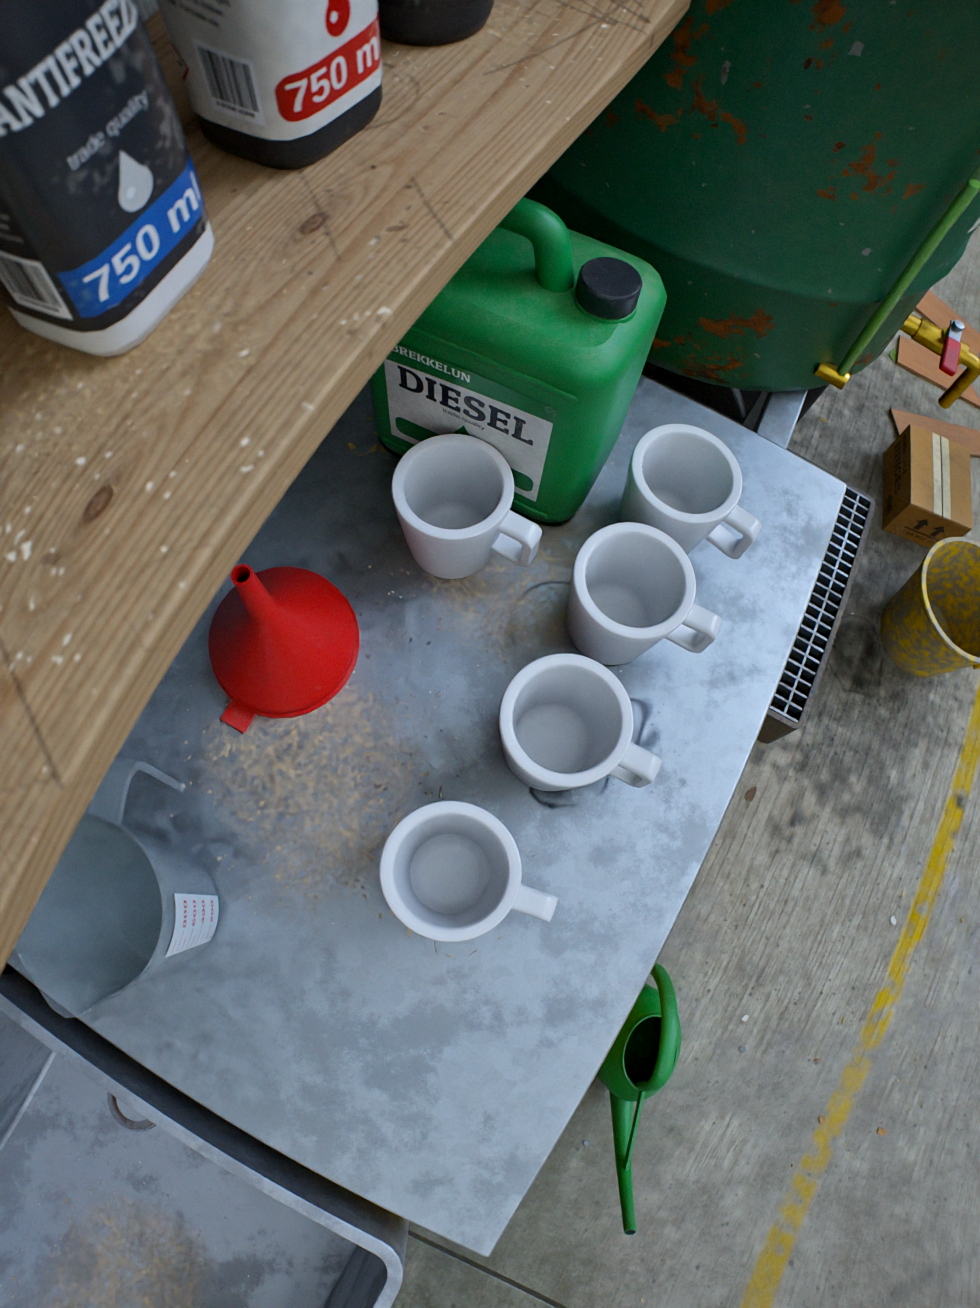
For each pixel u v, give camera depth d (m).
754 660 0.622
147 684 0.222
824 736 1.496
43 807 0.195
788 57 0.414
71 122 0.161
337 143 0.275
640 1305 1.147
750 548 0.653
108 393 0.237
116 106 0.170
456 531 0.539
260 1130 0.494
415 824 0.479
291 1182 0.498
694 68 0.449
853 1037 1.311
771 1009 1.329
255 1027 0.519
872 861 1.421
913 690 1.536
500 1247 1.173
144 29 0.172
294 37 0.217
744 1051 1.300
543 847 0.571
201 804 0.568
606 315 0.450
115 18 0.160
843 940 1.372
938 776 1.479
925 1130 1.254
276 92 0.233
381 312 0.250
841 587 1.437
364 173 0.275
